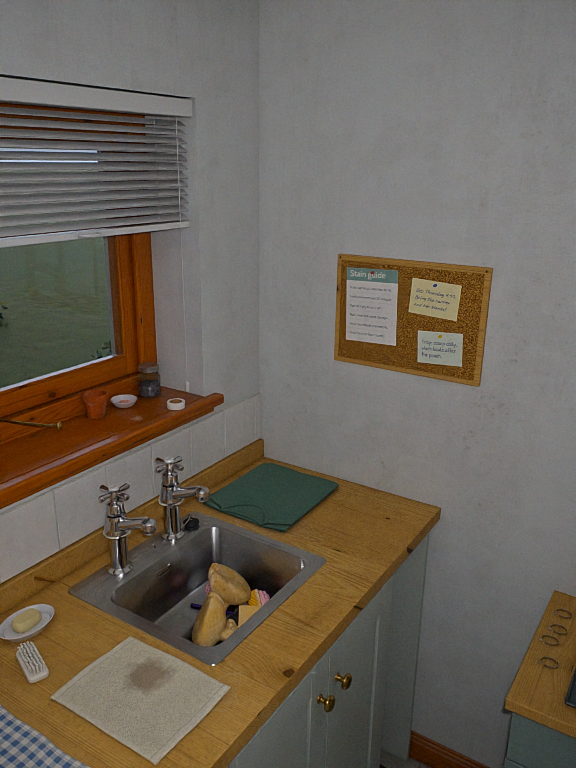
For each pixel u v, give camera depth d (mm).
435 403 1789
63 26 1291
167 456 1777
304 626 1377
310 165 1807
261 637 1343
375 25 1615
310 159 1802
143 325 1864
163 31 1505
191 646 1313
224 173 1773
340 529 1741
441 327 1706
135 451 1676
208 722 1139
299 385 2019
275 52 1776
